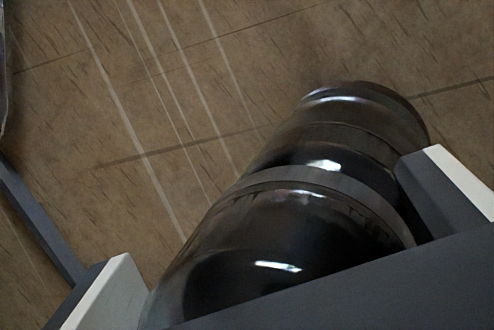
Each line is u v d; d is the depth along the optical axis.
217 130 0.209
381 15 0.180
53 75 0.219
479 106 0.182
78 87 0.218
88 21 0.208
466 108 0.183
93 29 0.208
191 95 0.207
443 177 0.092
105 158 0.225
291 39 0.190
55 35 0.213
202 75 0.203
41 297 0.259
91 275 0.112
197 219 0.223
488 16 0.172
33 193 0.241
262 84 0.198
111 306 0.104
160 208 0.226
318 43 0.188
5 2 0.214
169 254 0.233
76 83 0.218
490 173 0.188
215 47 0.198
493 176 0.188
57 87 0.221
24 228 0.248
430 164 0.100
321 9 0.185
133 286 0.115
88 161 0.228
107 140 0.222
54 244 0.240
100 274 0.110
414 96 0.186
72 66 0.216
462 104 0.183
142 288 0.119
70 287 0.253
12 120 0.227
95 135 0.223
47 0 0.209
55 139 0.229
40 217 0.238
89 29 0.209
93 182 0.231
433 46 0.179
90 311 0.096
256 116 0.203
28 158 0.235
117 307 0.106
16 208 0.237
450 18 0.175
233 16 0.193
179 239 0.229
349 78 0.190
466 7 0.173
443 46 0.179
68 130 0.226
